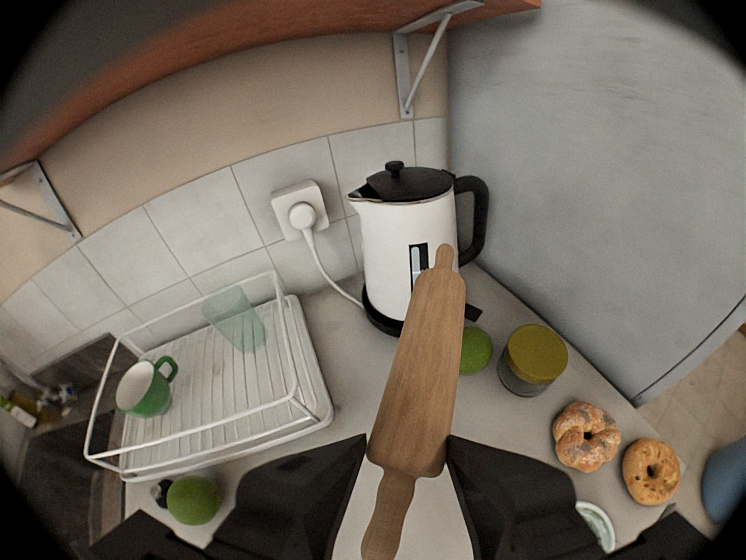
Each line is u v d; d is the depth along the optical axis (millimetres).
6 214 115
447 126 394
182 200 279
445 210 267
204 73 204
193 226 308
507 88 254
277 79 250
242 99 246
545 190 279
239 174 301
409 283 310
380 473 227
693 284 133
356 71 283
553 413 243
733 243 87
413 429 100
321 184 366
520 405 262
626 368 229
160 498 179
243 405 299
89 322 277
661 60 86
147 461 219
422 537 169
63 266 212
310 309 440
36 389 196
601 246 231
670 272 156
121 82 127
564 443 196
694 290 133
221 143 267
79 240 217
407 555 156
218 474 224
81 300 253
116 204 230
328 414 269
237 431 244
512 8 153
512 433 238
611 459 177
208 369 349
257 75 236
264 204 343
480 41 244
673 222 141
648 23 74
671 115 104
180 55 146
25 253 159
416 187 253
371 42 262
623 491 144
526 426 240
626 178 173
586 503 141
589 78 157
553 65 183
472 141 363
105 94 127
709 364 733
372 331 386
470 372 280
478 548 52
